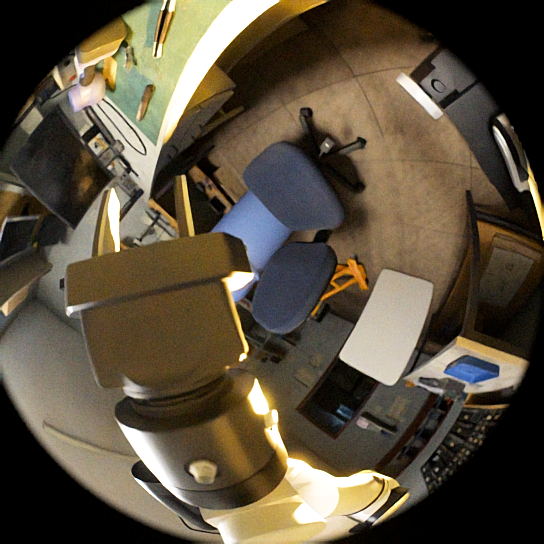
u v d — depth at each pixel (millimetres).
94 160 421
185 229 96
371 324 1192
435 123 312
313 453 1904
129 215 1590
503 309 301
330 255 679
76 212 454
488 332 488
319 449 1921
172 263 77
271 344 3395
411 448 963
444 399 1094
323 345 3376
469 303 267
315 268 683
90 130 360
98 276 61
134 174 749
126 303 65
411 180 645
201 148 1576
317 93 575
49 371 528
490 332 465
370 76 342
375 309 1239
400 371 840
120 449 532
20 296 360
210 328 76
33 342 520
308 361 3336
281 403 3003
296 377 3241
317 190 626
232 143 1283
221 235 90
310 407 4543
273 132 975
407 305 1078
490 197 275
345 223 1323
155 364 61
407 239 969
